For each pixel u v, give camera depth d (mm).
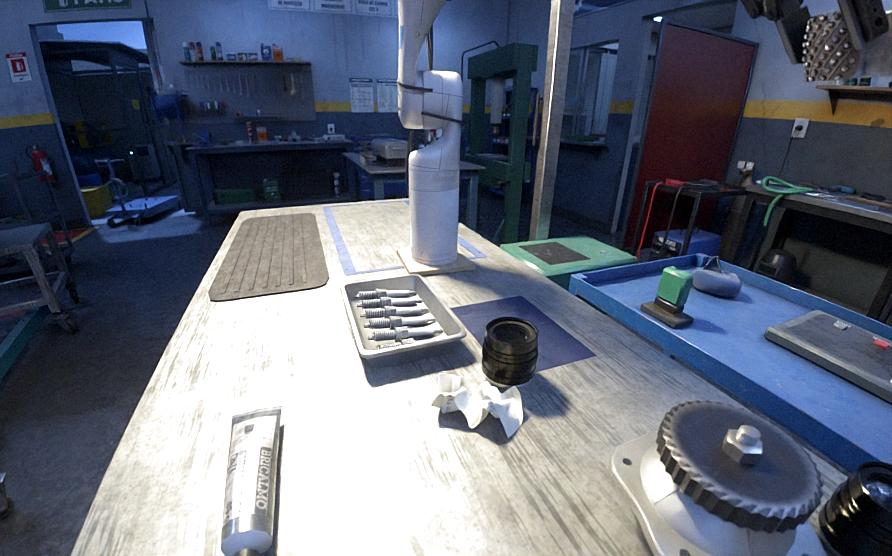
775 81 2221
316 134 4707
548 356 440
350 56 4477
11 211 3766
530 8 4486
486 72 2582
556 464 299
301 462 298
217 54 3878
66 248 3038
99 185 4832
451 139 590
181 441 312
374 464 299
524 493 275
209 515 251
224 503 239
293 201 4381
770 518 171
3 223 2636
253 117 4355
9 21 3100
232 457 272
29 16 3161
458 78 567
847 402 431
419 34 512
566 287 957
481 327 501
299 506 262
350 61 4501
